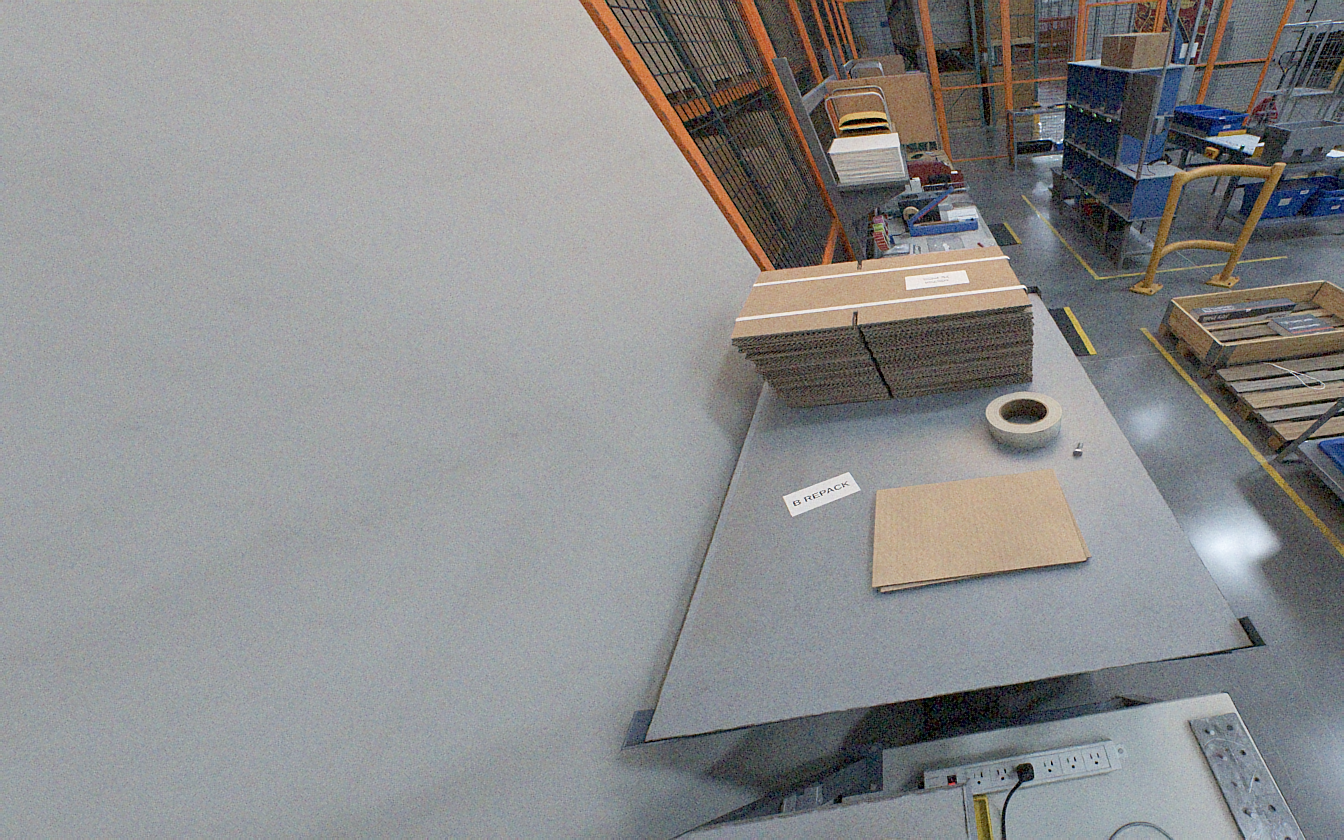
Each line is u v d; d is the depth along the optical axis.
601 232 0.528
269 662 0.226
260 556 0.231
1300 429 2.240
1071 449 0.618
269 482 0.239
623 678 0.418
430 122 0.366
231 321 0.240
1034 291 0.985
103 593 0.189
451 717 0.290
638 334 0.549
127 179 0.218
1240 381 2.588
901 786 0.743
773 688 0.413
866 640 0.440
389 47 0.349
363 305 0.296
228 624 0.217
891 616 0.457
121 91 0.223
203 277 0.234
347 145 0.308
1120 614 0.443
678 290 0.655
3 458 0.176
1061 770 0.721
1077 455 0.607
